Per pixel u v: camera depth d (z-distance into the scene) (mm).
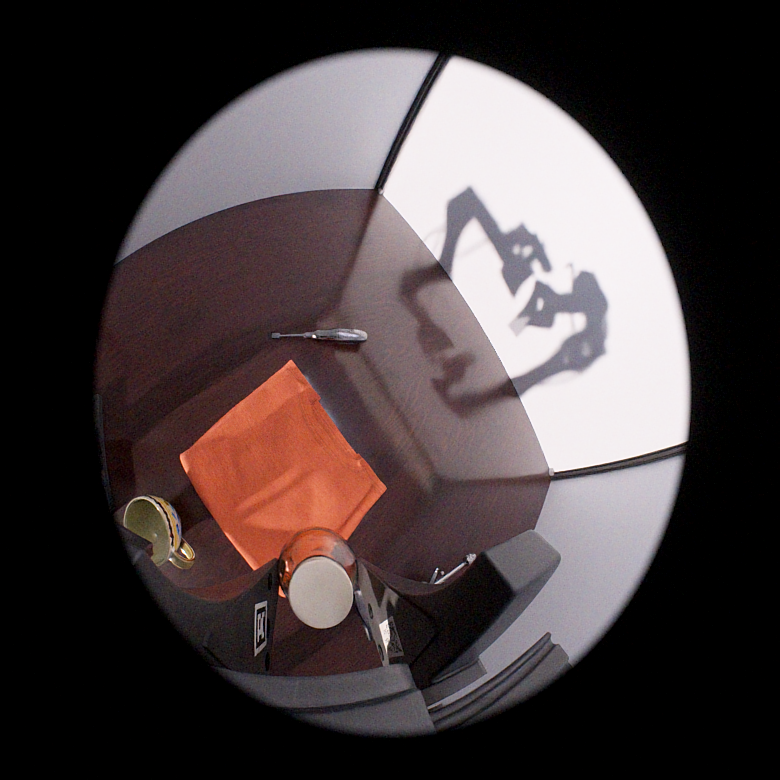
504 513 480
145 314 226
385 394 421
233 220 362
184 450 230
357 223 539
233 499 245
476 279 586
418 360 483
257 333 337
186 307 276
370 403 402
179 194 226
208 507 218
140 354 212
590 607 210
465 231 531
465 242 550
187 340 268
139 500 139
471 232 519
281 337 357
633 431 349
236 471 259
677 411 220
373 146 469
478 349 604
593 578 256
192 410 252
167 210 228
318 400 352
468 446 481
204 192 275
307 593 59
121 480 151
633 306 267
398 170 558
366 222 558
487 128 309
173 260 271
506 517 480
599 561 273
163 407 224
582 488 484
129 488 157
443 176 476
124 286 198
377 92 295
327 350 392
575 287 374
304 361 366
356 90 270
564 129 190
